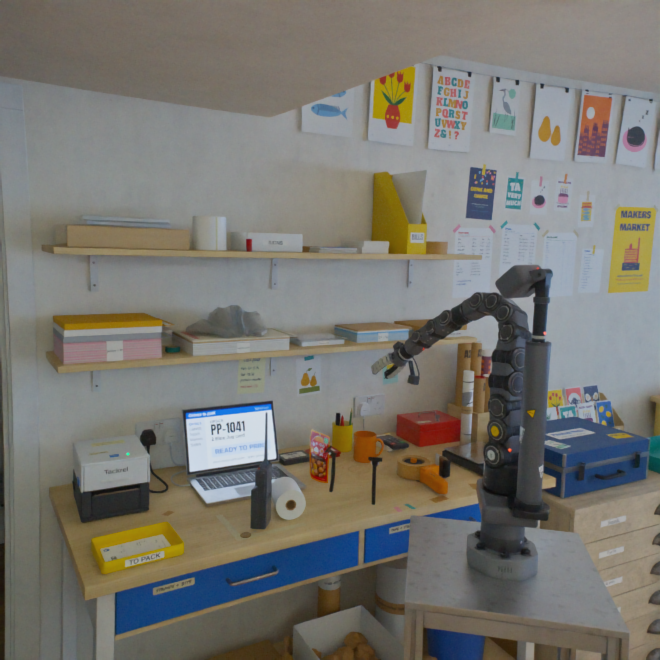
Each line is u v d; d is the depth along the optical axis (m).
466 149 2.668
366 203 2.477
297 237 2.121
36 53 1.587
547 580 1.511
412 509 1.910
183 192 2.124
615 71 2.799
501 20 1.238
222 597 1.671
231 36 1.369
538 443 1.406
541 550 1.653
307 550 1.782
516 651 2.412
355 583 2.687
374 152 2.465
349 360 2.532
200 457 2.097
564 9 2.077
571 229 3.049
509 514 1.440
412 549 1.627
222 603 1.674
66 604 2.028
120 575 1.514
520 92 2.783
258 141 2.230
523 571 1.502
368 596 2.730
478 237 2.777
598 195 3.106
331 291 2.450
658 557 2.474
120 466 1.794
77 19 1.319
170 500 1.928
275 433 2.228
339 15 1.223
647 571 2.451
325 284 2.433
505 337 1.517
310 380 2.454
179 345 2.080
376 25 1.272
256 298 2.300
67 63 1.660
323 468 2.082
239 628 2.442
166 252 1.861
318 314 2.435
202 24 1.303
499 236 2.836
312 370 2.453
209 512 1.849
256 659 2.269
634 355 3.397
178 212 2.124
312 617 2.601
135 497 1.824
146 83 1.823
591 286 3.169
